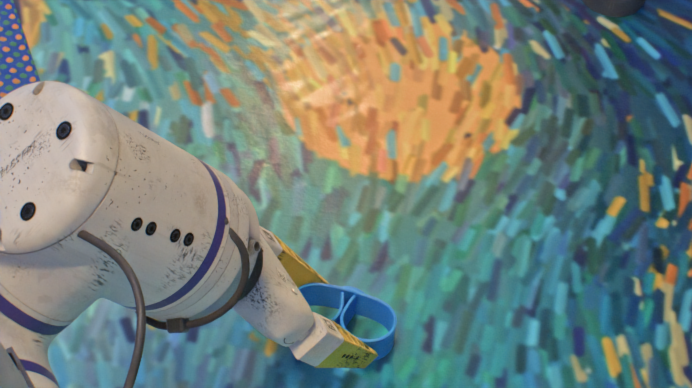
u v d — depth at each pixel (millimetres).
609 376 1117
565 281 1174
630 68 1343
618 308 1160
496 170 1248
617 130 1290
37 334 873
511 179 1242
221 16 1349
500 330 1138
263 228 1079
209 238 900
